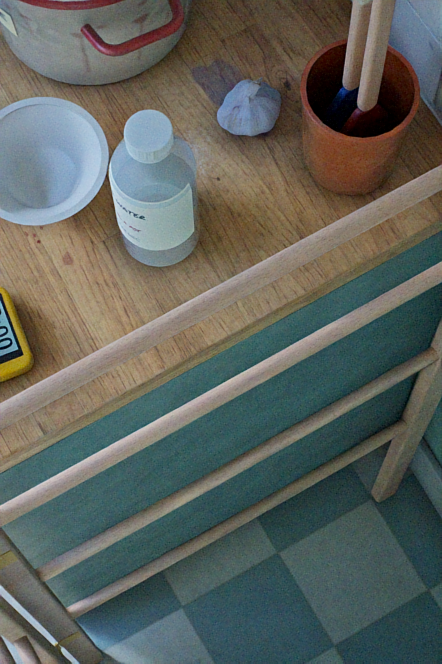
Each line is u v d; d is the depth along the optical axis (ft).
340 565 6.986
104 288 4.324
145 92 4.550
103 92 4.551
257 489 6.509
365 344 5.248
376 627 6.879
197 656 6.838
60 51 4.332
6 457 4.154
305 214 4.402
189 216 4.093
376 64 3.837
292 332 4.603
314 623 6.889
